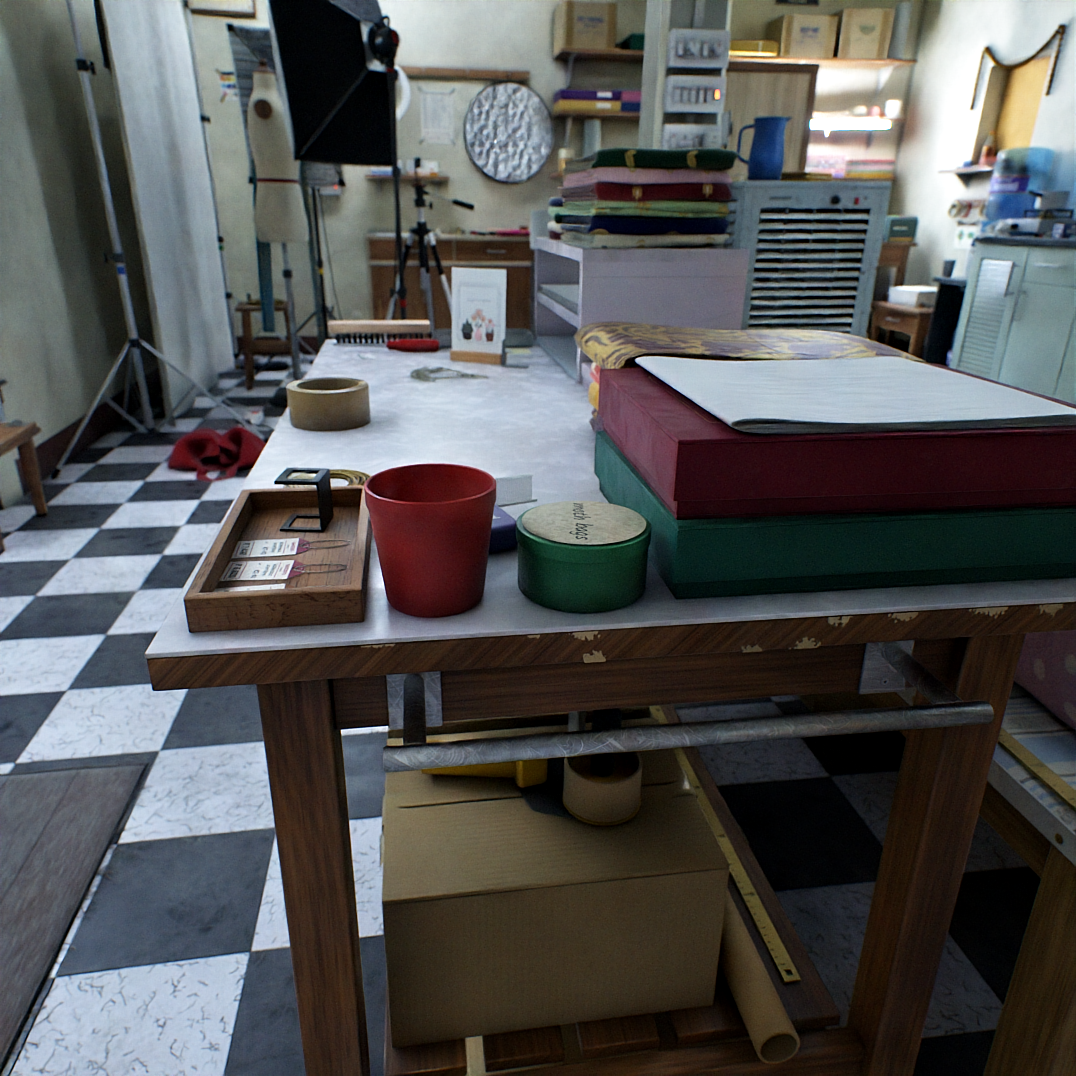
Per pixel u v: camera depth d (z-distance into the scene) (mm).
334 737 609
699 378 670
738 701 1763
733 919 928
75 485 3046
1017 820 895
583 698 639
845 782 1520
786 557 575
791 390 648
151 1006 1087
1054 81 4474
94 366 3641
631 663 633
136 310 4238
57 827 1383
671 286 1259
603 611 559
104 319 3791
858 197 2710
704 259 1251
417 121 5323
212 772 1524
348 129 3374
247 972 1133
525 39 5244
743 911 990
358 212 5471
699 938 833
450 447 943
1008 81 4964
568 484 822
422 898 759
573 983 830
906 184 5765
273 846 1351
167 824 1397
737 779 1522
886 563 590
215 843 1357
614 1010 854
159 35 3903
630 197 1232
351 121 3350
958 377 696
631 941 821
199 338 4407
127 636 1997
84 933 1193
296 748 603
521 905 781
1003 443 569
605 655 554
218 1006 1086
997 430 567
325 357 1489
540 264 1660
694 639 560
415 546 522
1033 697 962
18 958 1149
